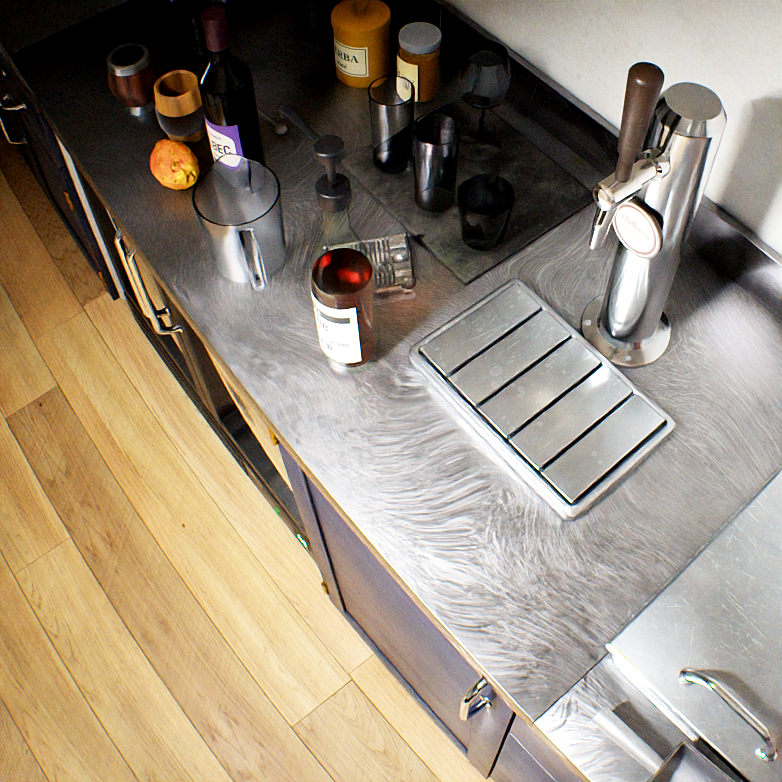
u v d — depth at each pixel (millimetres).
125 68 1264
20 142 2009
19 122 1964
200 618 1717
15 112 1939
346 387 1083
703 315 1219
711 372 1161
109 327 2135
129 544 1792
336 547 1341
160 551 1795
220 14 1049
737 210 1211
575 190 1330
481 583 947
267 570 1807
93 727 1531
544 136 1409
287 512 1749
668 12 1118
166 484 1896
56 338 2092
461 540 976
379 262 1192
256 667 1671
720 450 1088
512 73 1407
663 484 1050
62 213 2139
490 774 1535
